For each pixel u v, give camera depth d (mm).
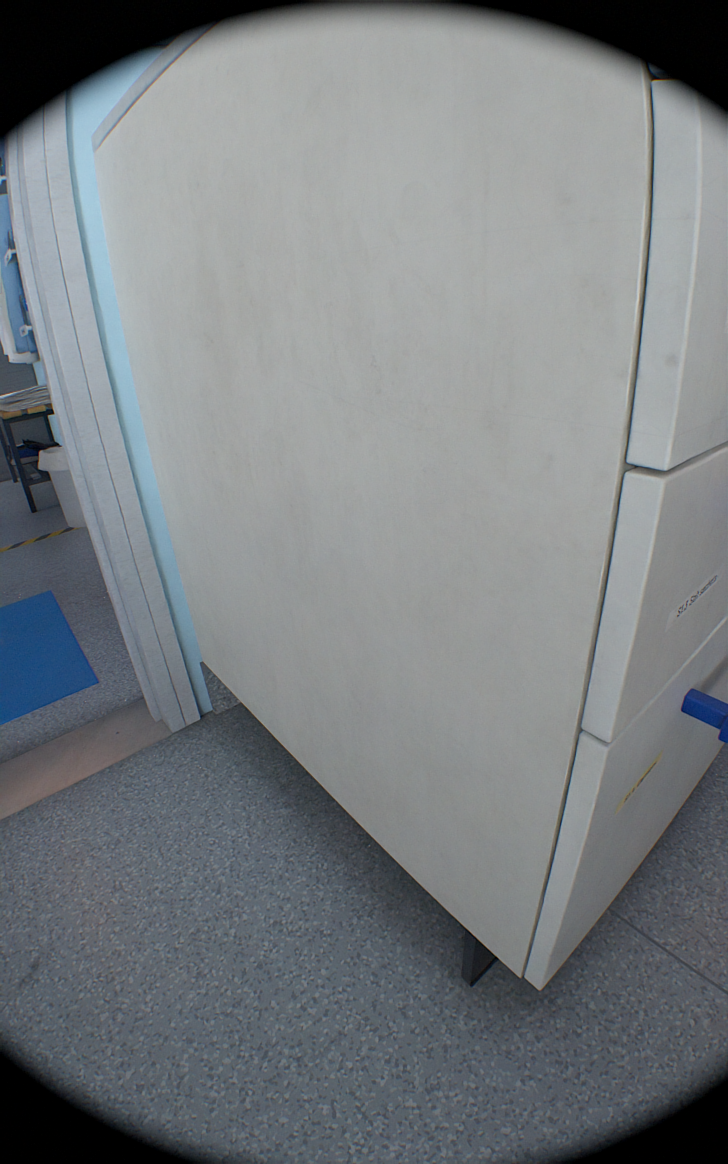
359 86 240
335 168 276
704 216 161
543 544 263
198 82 342
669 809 518
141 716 953
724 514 283
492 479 274
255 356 416
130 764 849
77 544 1792
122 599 819
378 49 221
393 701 438
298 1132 408
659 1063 432
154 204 465
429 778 436
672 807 528
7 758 865
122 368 676
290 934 591
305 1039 487
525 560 275
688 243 165
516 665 308
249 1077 454
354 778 563
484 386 256
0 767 841
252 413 453
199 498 635
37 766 843
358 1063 465
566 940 404
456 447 285
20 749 885
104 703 996
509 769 348
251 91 302
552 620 275
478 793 387
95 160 550
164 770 835
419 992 526
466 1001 514
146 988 533
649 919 573
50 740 905
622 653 249
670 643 289
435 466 303
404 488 331
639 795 379
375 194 262
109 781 816
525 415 244
